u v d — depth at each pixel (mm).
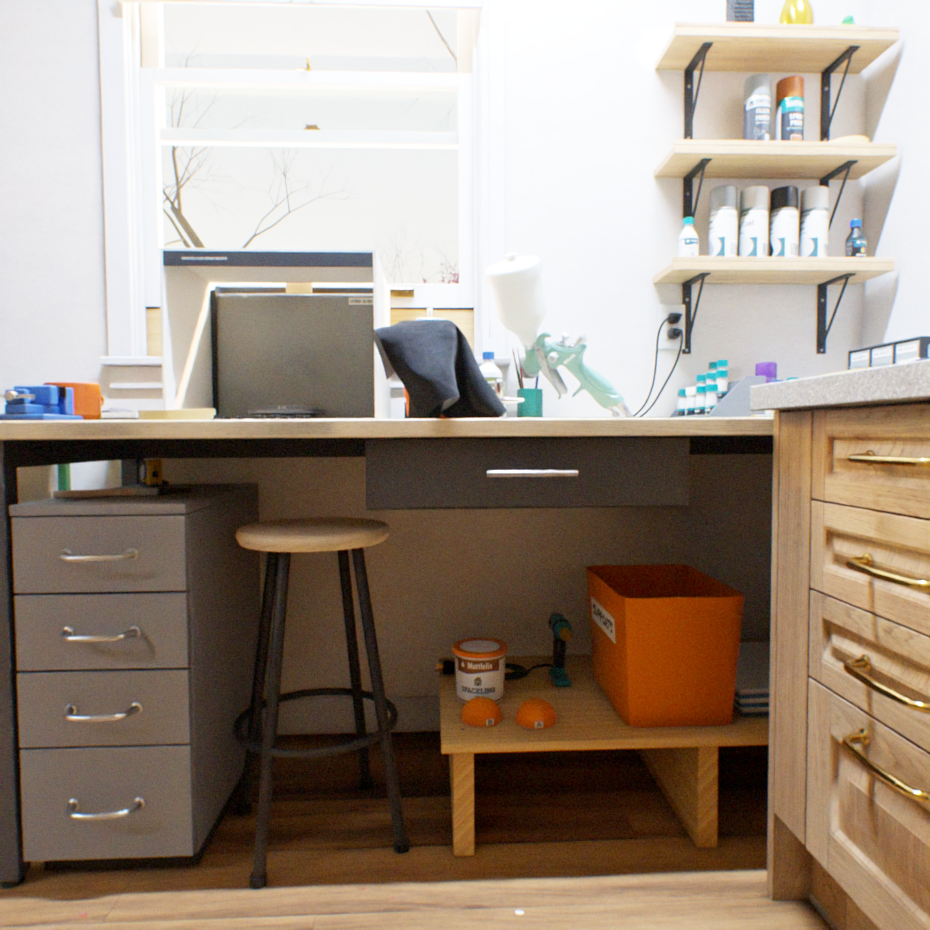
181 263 1328
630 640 1307
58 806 1203
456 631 1834
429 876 1232
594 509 1837
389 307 1744
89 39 1724
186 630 1200
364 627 1312
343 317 1637
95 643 1194
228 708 1428
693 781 1328
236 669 1487
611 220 1805
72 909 1151
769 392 1073
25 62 1719
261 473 1791
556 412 1821
